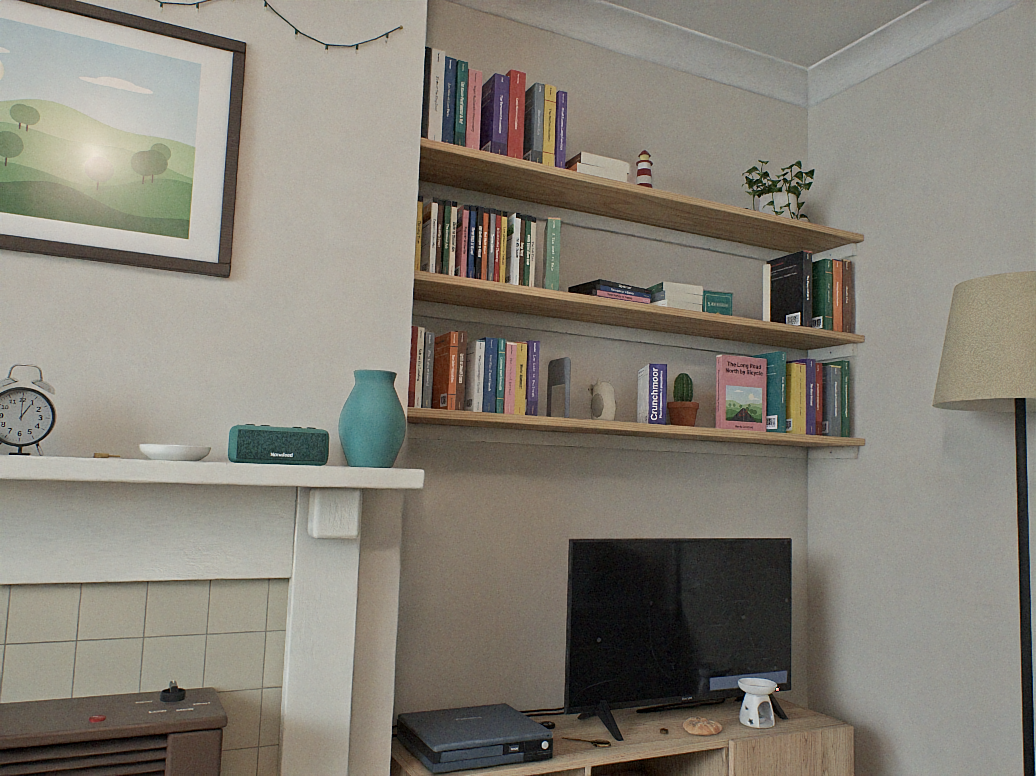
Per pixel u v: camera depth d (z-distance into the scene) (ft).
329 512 5.202
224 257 5.341
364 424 5.247
